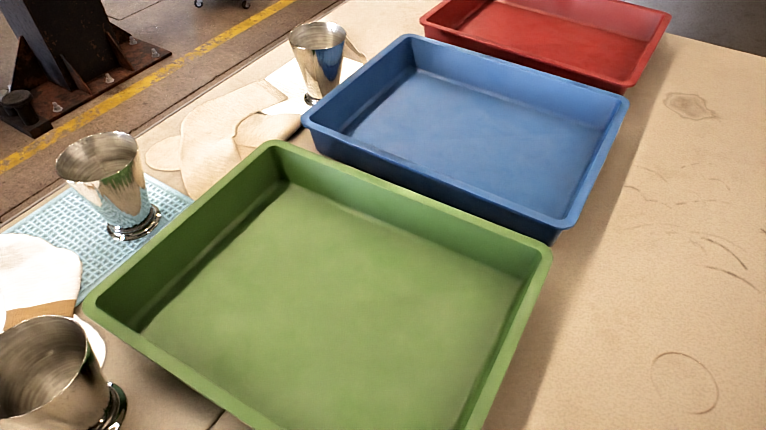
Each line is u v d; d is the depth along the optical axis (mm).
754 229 605
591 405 454
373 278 550
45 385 424
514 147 709
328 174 606
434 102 786
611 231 603
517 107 777
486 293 536
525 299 466
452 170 674
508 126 743
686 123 757
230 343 494
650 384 467
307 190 642
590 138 724
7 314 510
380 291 538
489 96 798
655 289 543
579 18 975
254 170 611
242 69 863
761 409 449
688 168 684
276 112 768
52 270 553
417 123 747
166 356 424
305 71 728
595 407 452
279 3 3244
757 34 1858
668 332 506
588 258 574
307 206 627
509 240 520
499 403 456
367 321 512
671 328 509
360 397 456
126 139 561
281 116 746
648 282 550
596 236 597
